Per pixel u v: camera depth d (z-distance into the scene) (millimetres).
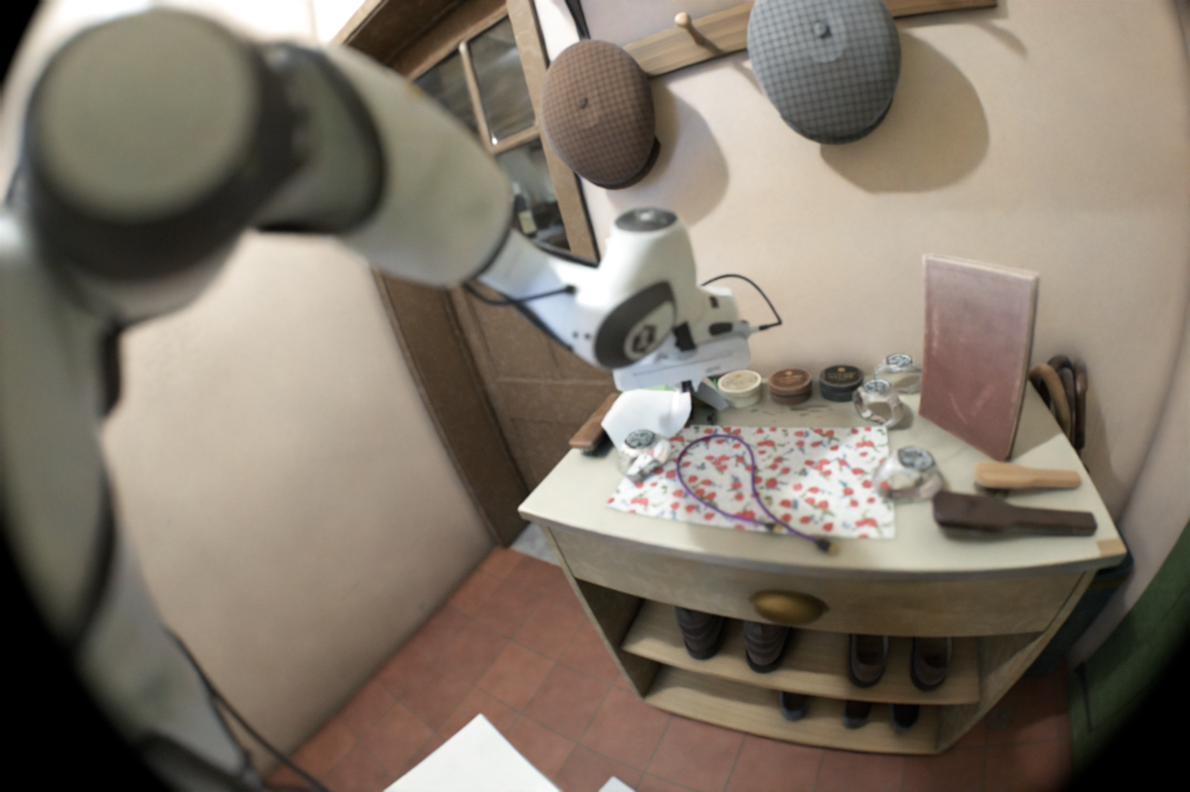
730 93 592
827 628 407
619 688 887
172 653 91
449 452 1401
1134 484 411
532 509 552
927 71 443
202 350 749
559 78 595
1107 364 417
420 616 1189
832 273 624
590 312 395
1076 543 223
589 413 1308
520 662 1013
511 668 993
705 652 627
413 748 714
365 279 1205
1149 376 369
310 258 1041
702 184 671
